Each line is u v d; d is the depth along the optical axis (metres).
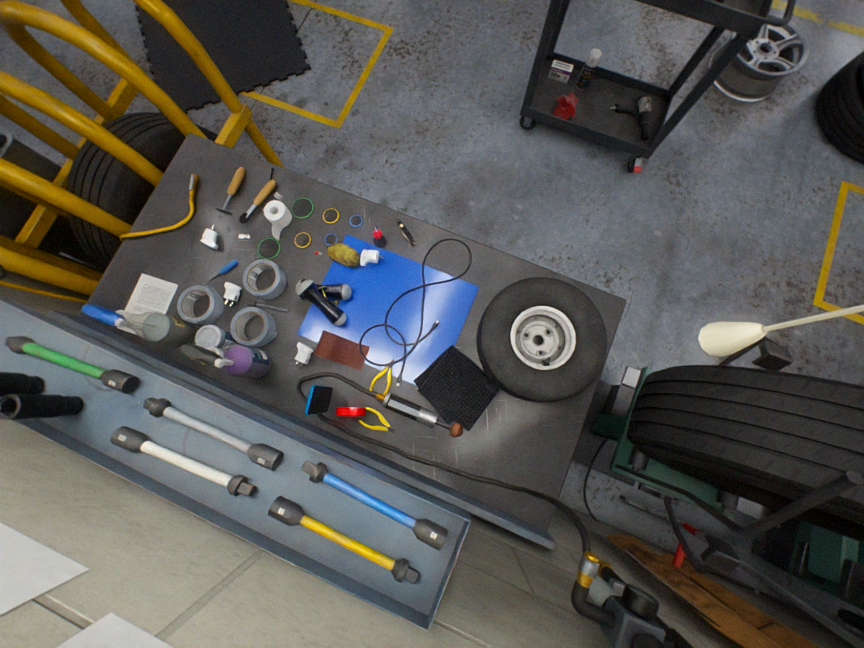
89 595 0.270
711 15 1.257
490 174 2.092
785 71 1.962
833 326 1.885
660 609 0.806
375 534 0.443
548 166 2.093
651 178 2.063
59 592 0.262
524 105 2.000
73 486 0.383
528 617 0.524
